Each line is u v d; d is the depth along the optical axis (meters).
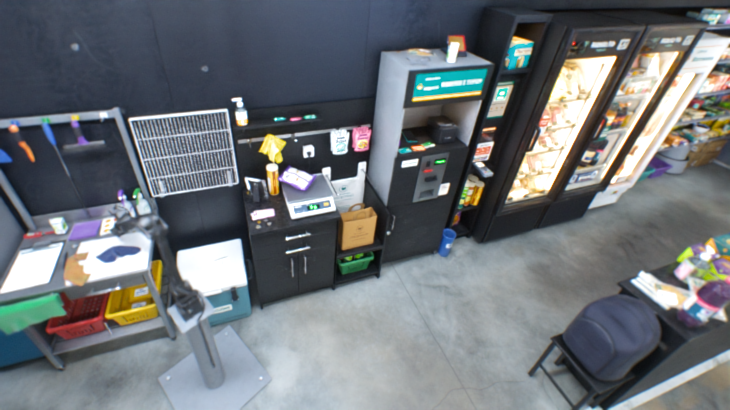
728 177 4.432
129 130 2.022
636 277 1.949
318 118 2.282
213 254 2.502
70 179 1.981
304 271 2.520
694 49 2.708
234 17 1.869
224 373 2.193
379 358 2.343
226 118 2.163
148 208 2.237
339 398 2.131
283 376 2.223
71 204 2.159
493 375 2.282
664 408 2.159
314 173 2.628
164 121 2.059
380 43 2.230
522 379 2.268
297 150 2.460
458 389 2.202
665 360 1.776
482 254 3.164
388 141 2.354
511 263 3.089
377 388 2.187
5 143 1.850
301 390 2.159
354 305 2.672
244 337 2.426
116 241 2.088
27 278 1.842
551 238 3.374
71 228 2.163
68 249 2.023
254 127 2.157
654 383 2.164
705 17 2.952
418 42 2.315
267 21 1.935
